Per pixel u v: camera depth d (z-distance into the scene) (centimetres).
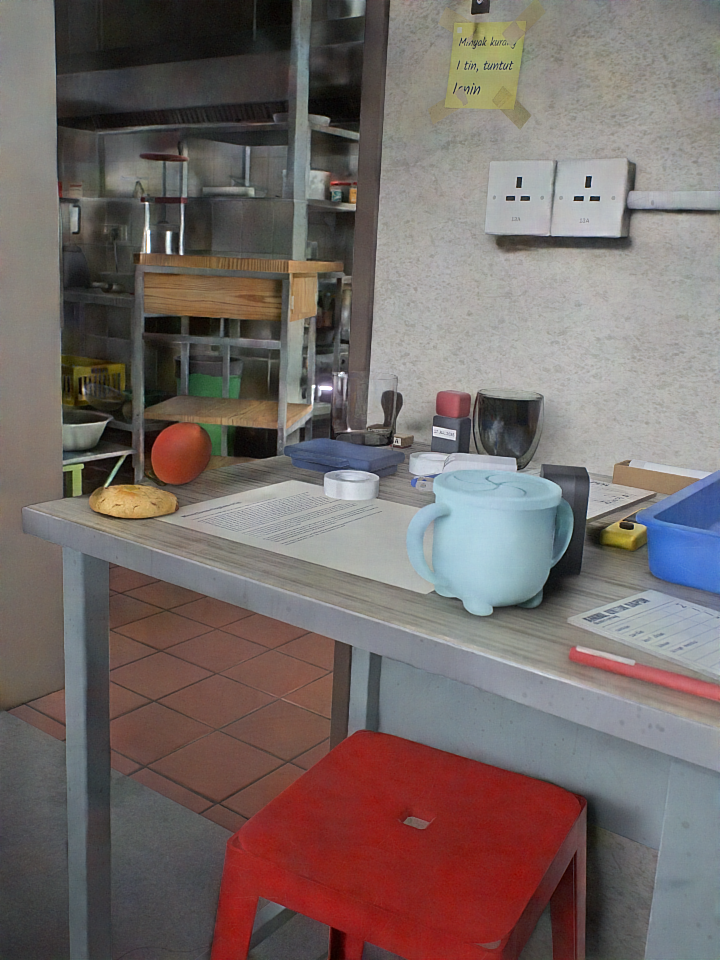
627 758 114.4
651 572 77.0
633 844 120.7
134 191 841.5
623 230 107.9
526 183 112.2
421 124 123.5
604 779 116.6
